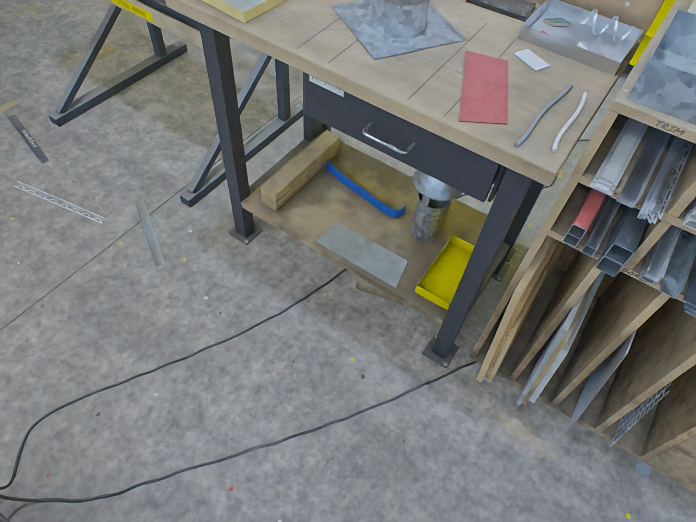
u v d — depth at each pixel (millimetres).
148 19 1778
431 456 1468
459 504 1398
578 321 1331
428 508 1387
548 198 2109
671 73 792
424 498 1401
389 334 1691
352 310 1736
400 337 1687
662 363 1246
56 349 1590
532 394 1481
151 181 2029
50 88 2324
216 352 1615
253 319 1693
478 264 1251
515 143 935
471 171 1084
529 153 930
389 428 1507
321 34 1119
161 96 2341
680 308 1348
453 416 1541
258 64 1923
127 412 1489
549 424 1545
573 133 971
